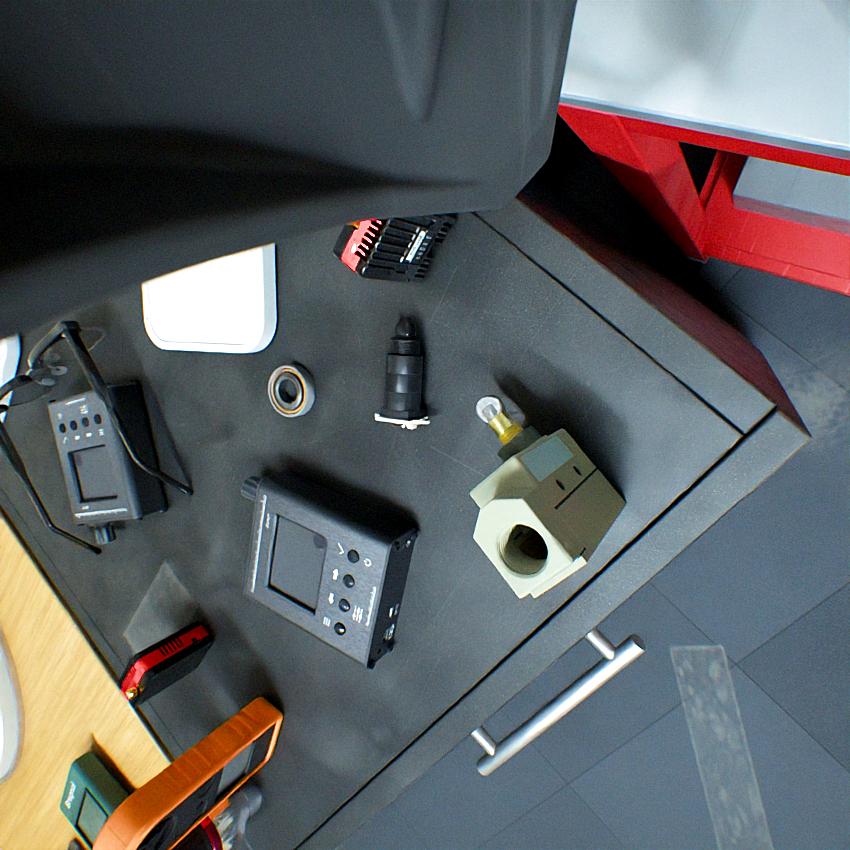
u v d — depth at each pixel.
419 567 0.327
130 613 0.469
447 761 1.465
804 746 1.068
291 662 0.387
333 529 0.317
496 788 1.406
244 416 0.375
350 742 0.372
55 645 0.534
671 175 0.455
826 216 0.685
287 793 0.409
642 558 0.271
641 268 0.531
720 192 0.818
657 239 1.066
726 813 1.153
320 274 0.331
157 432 0.420
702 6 0.244
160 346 0.386
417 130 0.057
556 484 0.226
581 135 0.344
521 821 1.385
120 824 0.304
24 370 0.493
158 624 0.453
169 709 0.462
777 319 0.994
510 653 0.315
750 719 1.106
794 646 1.053
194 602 0.427
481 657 0.316
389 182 0.057
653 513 0.262
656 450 0.258
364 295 0.319
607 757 1.257
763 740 1.101
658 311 0.250
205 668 0.432
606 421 0.267
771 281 0.991
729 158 0.807
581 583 0.283
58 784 0.570
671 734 1.183
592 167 1.102
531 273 0.274
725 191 0.815
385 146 0.055
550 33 0.064
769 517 1.043
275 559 0.347
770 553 1.050
